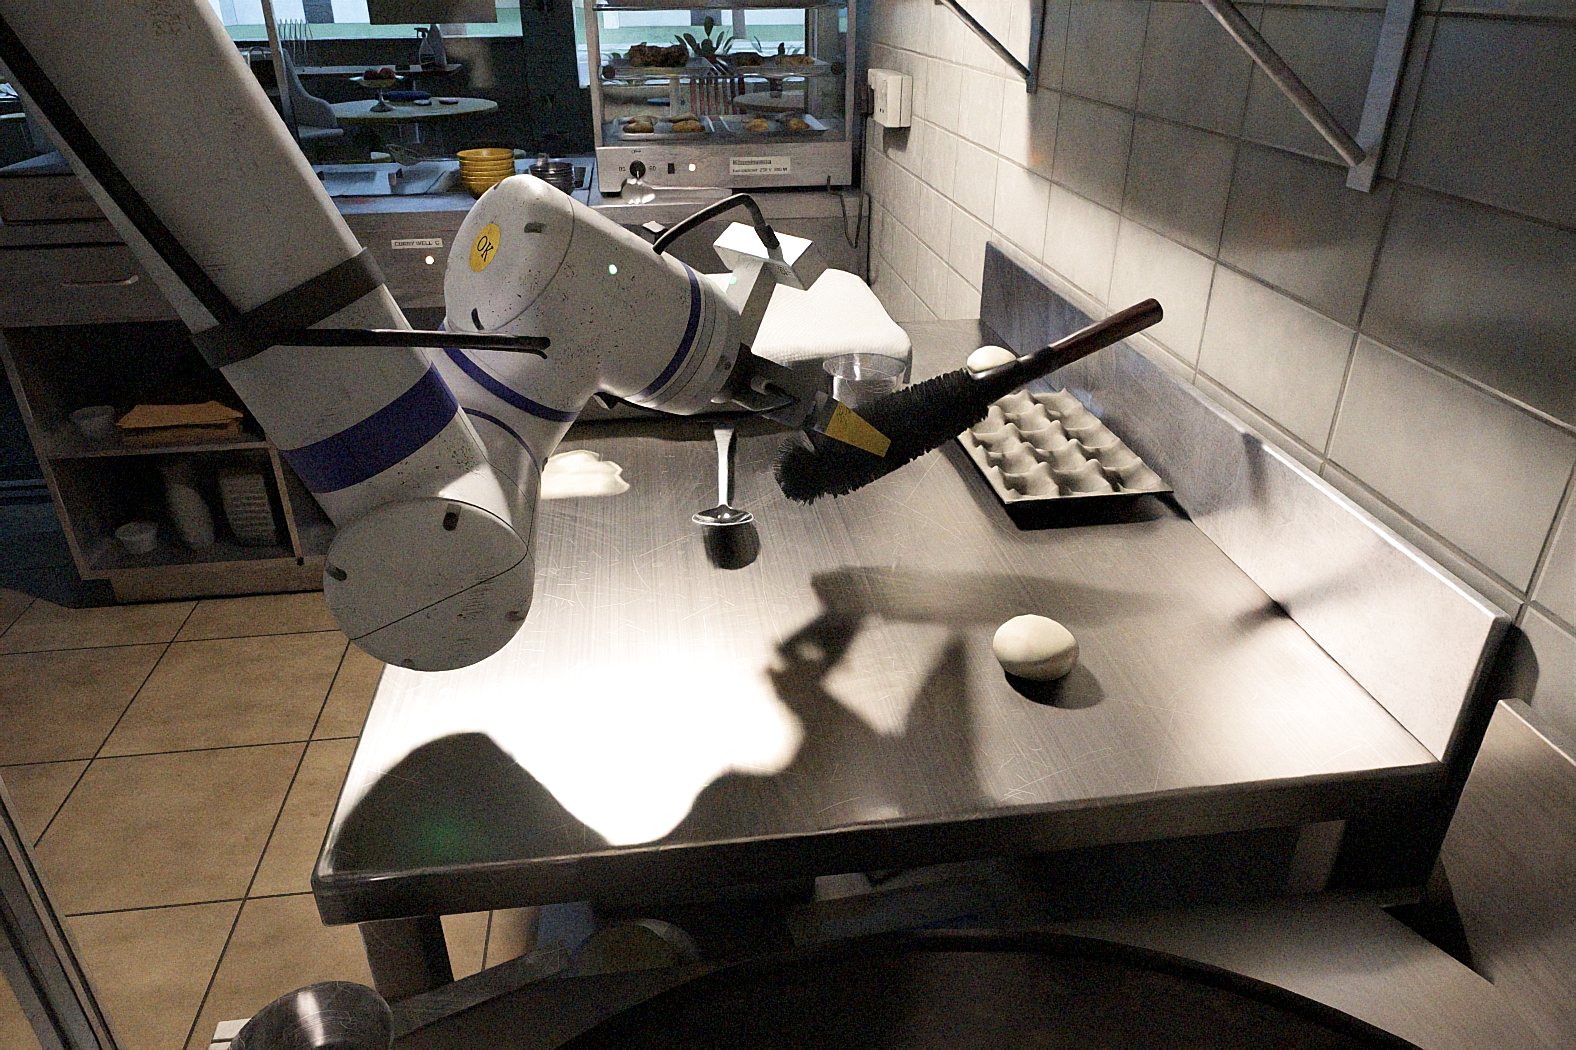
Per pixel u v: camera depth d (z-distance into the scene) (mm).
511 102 8691
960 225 1624
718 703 715
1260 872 899
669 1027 515
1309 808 656
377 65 8433
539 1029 579
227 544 2492
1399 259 685
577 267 592
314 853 1779
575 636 789
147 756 2002
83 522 2383
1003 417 1114
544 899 606
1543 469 584
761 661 759
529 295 581
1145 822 642
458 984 558
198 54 426
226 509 2656
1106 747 673
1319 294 770
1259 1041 506
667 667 753
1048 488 970
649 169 2208
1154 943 629
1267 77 814
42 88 386
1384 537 695
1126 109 1052
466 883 592
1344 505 735
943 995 530
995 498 993
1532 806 565
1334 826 693
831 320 1302
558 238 582
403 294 2195
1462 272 633
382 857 591
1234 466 870
